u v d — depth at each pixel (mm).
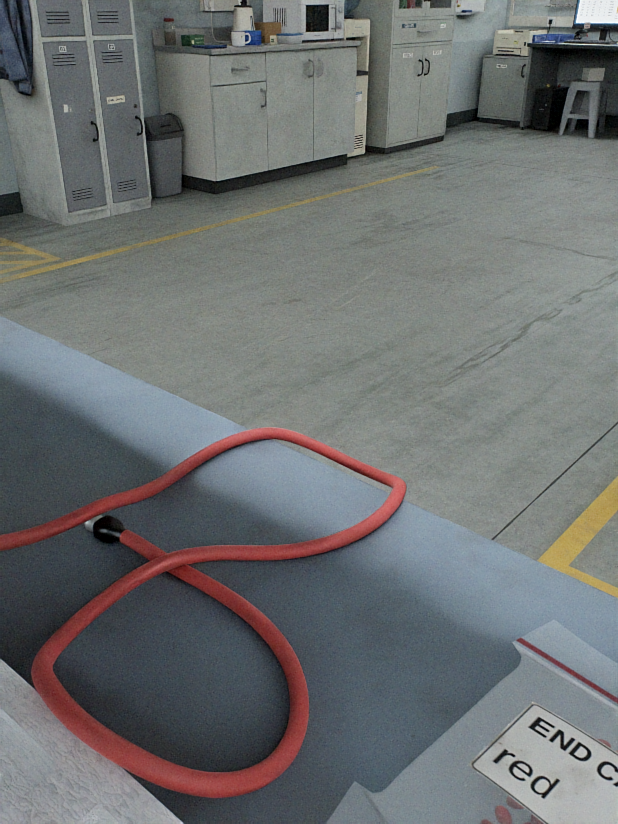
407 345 2843
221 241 4051
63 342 2855
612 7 6981
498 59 7568
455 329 2983
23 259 3752
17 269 3614
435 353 2780
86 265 3675
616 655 330
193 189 5141
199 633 339
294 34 5085
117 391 548
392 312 3143
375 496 433
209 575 373
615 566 1739
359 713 302
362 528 394
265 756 285
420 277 3539
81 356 601
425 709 304
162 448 479
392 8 5823
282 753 273
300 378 2593
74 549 391
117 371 577
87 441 486
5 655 328
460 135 7188
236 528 407
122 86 4288
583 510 1929
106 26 4109
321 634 339
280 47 4959
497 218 4490
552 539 1824
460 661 326
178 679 317
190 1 4989
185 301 3248
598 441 2230
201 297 3292
